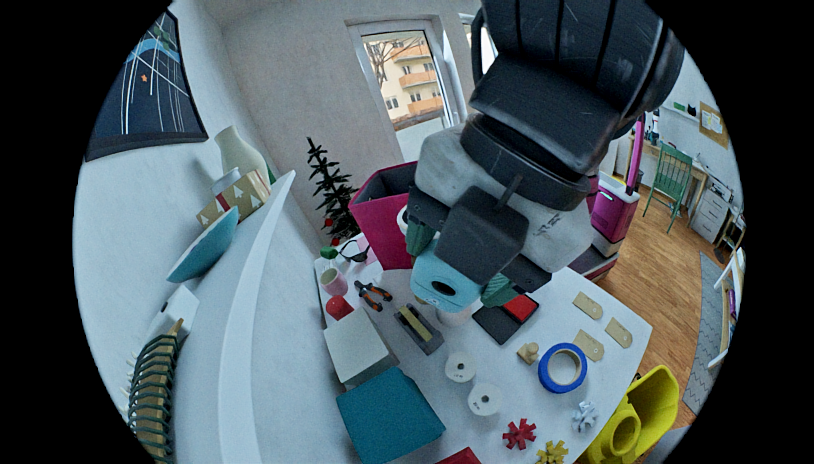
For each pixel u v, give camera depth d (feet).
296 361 1.040
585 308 1.120
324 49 2.693
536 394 0.852
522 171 0.185
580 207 0.225
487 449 0.683
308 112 3.335
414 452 0.782
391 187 2.426
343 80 3.312
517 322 1.287
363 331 1.352
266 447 0.343
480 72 0.219
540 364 0.955
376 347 1.222
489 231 0.216
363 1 2.226
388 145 4.635
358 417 0.770
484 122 0.226
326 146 3.917
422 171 0.306
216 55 1.082
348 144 4.147
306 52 2.550
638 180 4.280
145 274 0.257
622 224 2.124
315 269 2.887
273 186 1.374
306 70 2.799
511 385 0.972
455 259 0.285
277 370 0.805
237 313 0.240
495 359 1.158
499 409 0.875
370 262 2.422
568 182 0.174
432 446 0.796
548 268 0.261
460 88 4.723
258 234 0.477
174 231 0.497
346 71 3.222
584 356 0.827
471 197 0.239
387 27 3.113
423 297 0.707
